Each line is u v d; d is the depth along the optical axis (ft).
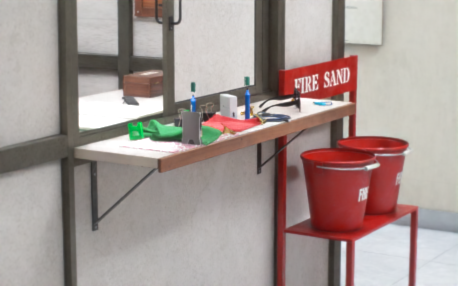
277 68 14.416
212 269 13.725
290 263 15.336
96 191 11.714
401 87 19.974
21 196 10.793
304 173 14.696
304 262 15.666
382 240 19.369
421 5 19.565
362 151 15.003
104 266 11.961
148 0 17.192
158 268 12.785
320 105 13.825
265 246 14.734
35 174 10.932
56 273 11.321
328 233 14.491
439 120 19.710
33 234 10.984
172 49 12.532
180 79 12.742
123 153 10.978
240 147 11.898
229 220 13.945
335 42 15.721
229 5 13.435
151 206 12.568
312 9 15.199
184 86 12.820
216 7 13.210
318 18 15.360
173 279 13.053
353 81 15.963
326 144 15.884
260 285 14.720
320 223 14.594
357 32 20.158
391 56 19.982
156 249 12.720
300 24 14.965
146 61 17.326
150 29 17.307
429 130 19.829
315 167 14.347
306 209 15.571
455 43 19.360
